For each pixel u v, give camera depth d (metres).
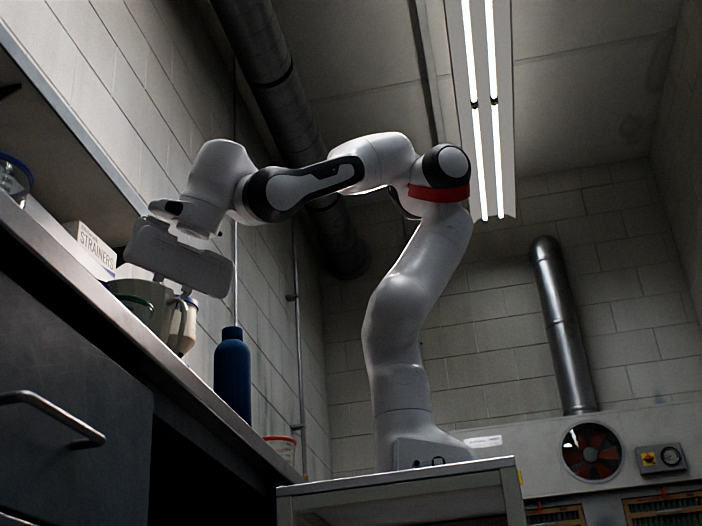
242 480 1.391
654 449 4.411
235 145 1.460
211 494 1.544
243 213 1.460
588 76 4.828
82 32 2.369
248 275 3.780
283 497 1.243
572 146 5.438
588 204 5.513
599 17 4.409
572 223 5.472
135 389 0.962
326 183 1.472
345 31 4.365
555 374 4.888
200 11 3.672
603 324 5.102
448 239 1.582
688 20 4.288
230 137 3.849
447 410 5.051
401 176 1.633
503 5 3.619
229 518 1.516
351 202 5.846
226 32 3.635
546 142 5.377
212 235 1.457
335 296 5.582
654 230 5.327
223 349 1.496
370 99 4.869
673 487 4.400
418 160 1.635
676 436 4.471
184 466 1.432
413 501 1.341
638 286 5.171
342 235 5.203
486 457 4.629
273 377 3.944
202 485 1.557
